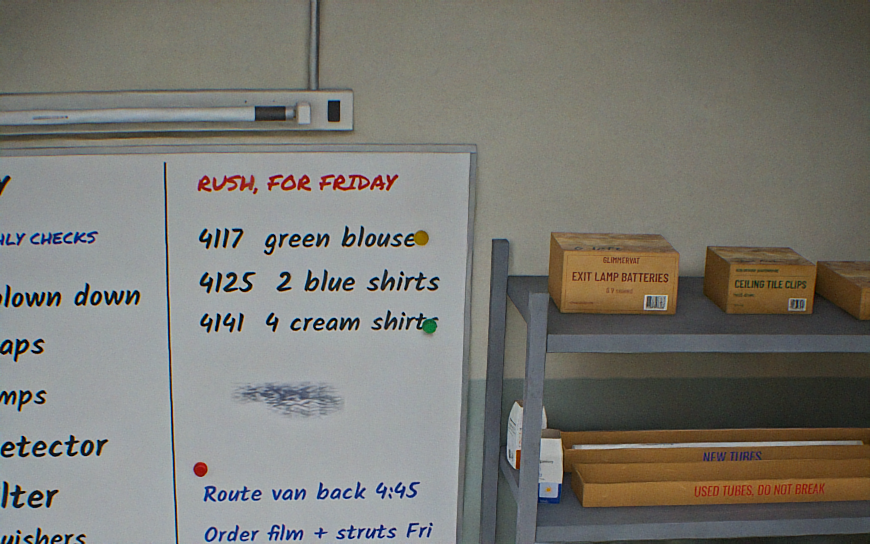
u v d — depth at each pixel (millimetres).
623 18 2747
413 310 2886
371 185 2790
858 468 2865
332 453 2968
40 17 2612
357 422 2952
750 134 2855
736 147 2861
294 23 2677
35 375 2836
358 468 2986
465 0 2700
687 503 2737
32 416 2864
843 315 2694
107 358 2843
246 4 2654
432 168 2793
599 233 2733
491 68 2751
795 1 2771
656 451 2880
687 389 3027
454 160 2793
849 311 2702
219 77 2695
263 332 2864
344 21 2687
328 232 2812
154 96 2649
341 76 2723
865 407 3091
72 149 2690
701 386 3028
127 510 2956
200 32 2661
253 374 2891
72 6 2613
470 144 2793
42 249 2753
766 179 2891
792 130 2862
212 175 2746
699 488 2729
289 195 2777
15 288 2772
